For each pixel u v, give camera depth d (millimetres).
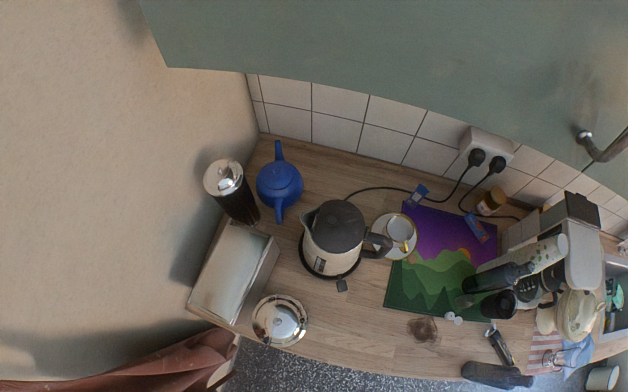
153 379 350
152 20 192
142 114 357
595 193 489
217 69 237
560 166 504
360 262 684
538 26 97
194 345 504
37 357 158
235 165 545
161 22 193
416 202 710
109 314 338
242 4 165
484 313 547
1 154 133
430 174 779
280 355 1286
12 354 113
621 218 475
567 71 106
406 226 687
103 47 238
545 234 462
